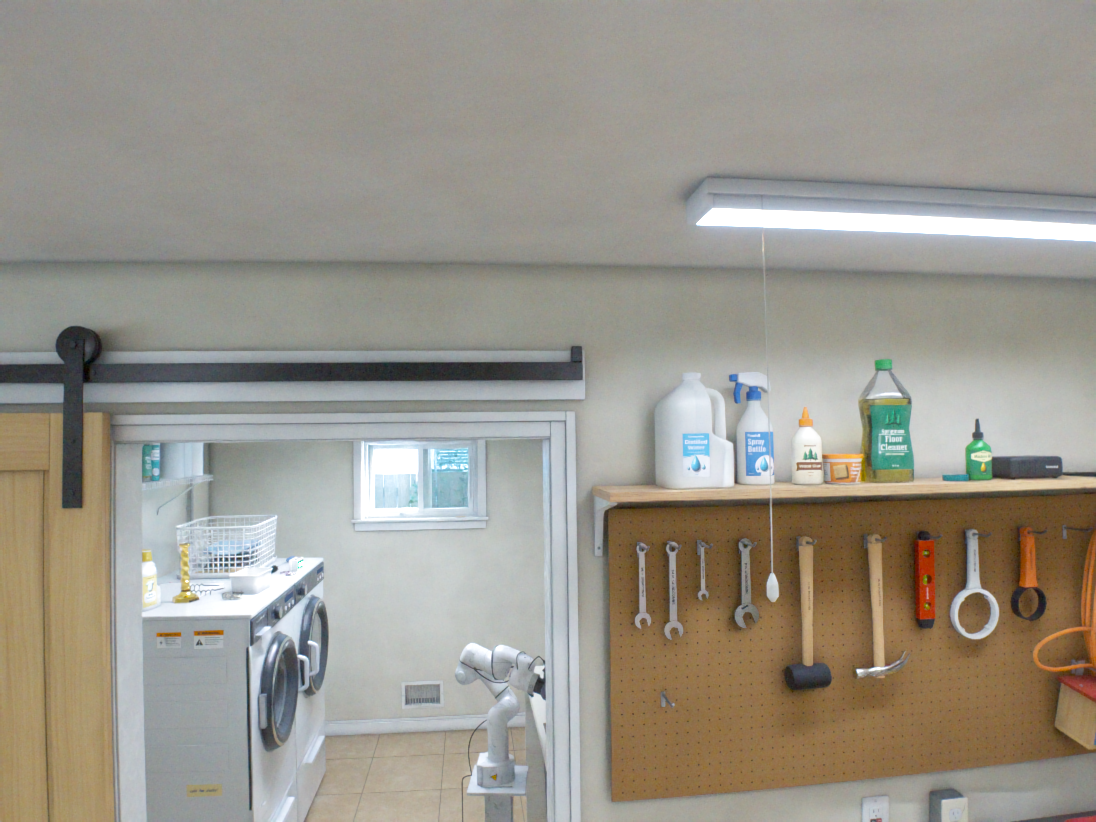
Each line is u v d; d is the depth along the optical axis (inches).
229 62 27.59
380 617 185.68
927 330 65.49
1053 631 64.10
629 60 28.14
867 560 62.32
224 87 29.57
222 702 106.46
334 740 179.50
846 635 61.80
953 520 63.42
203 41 26.02
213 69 28.07
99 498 54.56
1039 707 63.61
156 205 44.12
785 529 61.60
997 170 39.68
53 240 50.85
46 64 27.02
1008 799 64.38
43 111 30.93
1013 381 66.28
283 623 126.58
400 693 185.34
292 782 129.70
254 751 107.49
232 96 30.39
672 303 62.86
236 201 43.87
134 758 58.63
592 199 44.82
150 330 57.86
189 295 58.33
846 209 42.29
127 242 52.02
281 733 117.34
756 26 25.71
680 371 62.65
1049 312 67.06
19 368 54.84
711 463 55.78
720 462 55.85
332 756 170.05
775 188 41.39
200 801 105.49
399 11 24.59
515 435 60.45
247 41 26.15
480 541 189.45
